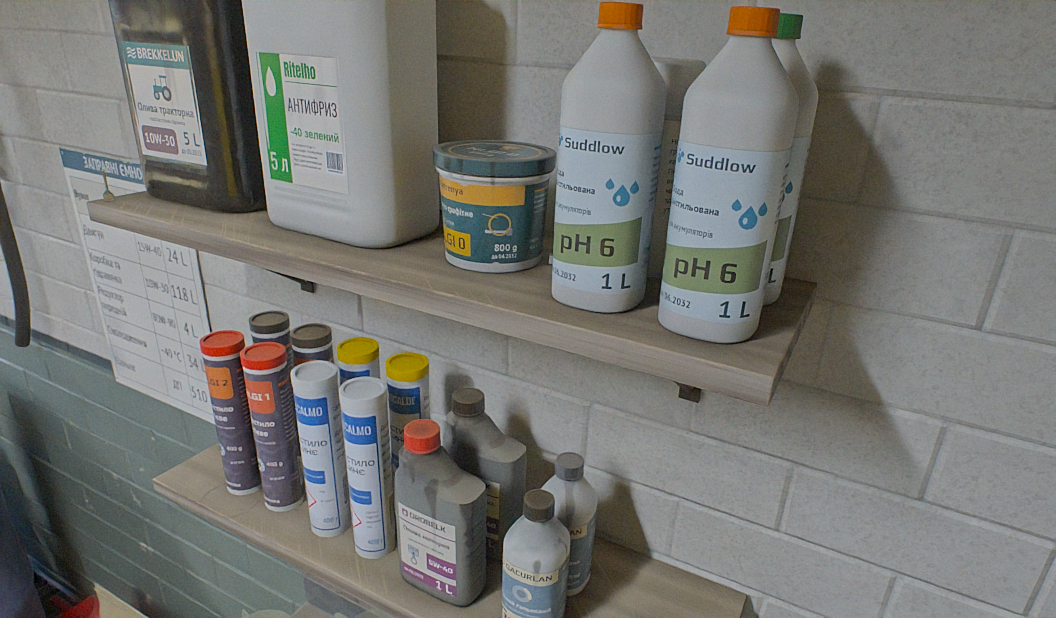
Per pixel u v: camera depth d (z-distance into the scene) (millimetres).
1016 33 533
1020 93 545
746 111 448
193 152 769
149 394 1388
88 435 1615
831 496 747
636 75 492
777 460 766
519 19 730
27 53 1190
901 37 571
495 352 908
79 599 2026
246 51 740
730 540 833
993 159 570
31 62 1193
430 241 729
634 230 537
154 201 831
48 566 2090
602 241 537
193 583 1618
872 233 634
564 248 556
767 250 499
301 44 631
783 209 559
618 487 888
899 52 575
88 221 1271
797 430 739
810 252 668
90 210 818
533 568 704
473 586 791
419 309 612
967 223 596
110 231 1247
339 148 652
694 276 505
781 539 797
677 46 661
